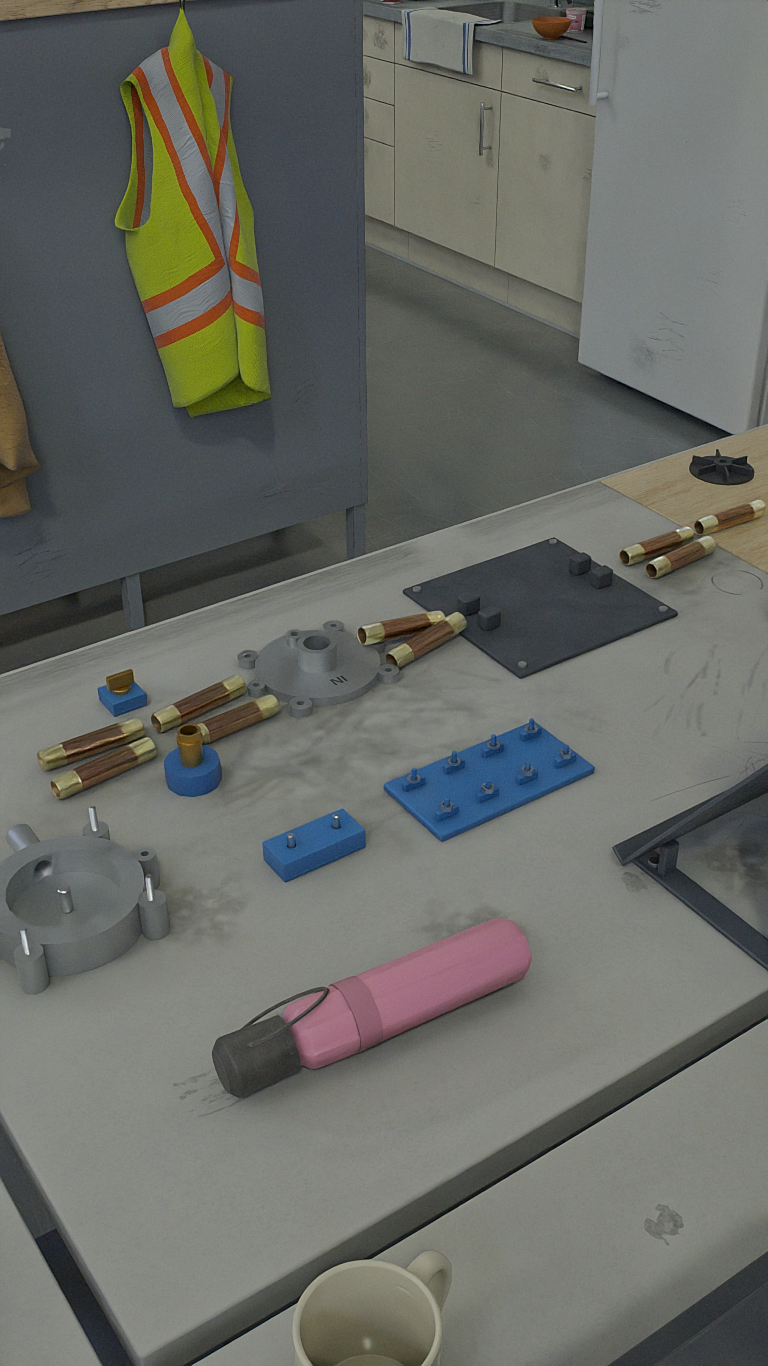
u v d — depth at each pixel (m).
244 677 1.426
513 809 1.248
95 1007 1.054
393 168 5.118
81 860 1.158
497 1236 0.889
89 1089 0.989
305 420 3.105
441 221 4.980
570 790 1.270
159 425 2.900
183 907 1.145
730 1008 1.050
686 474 1.810
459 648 1.469
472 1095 0.984
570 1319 0.841
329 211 2.890
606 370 4.260
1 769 1.299
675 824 1.200
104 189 2.595
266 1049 0.965
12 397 2.493
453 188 4.860
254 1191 0.918
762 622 1.510
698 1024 1.037
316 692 1.385
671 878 1.164
